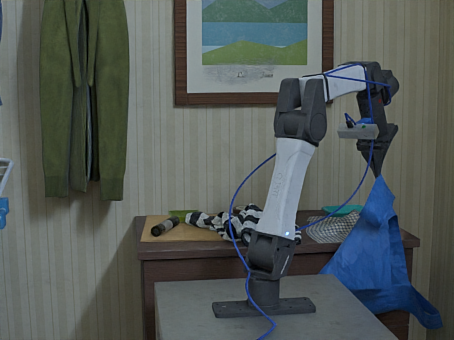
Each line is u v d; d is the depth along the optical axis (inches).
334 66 79.73
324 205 82.02
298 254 66.22
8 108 75.02
